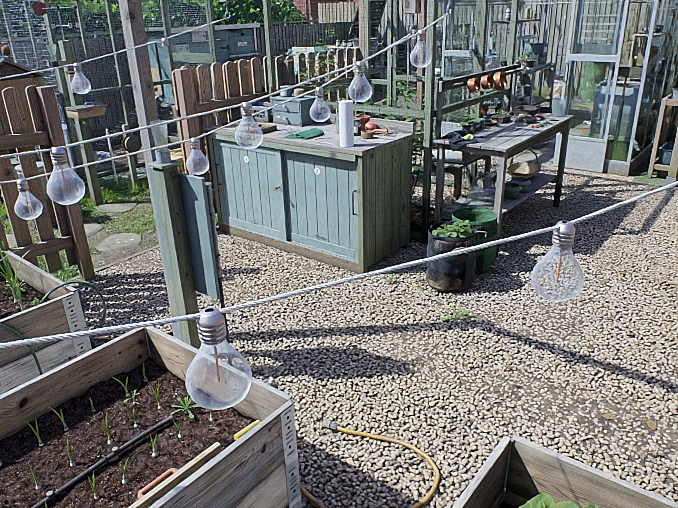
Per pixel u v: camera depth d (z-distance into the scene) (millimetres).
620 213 4806
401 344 3028
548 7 8364
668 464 2186
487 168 5059
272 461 1717
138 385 2106
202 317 477
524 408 2529
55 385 1928
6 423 1817
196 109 4286
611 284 3599
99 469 1719
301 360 2917
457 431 2409
